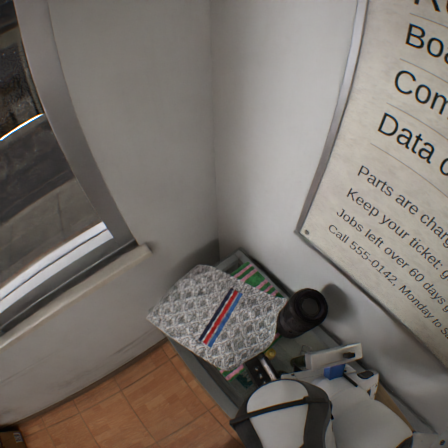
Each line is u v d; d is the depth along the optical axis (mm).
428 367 231
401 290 249
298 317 339
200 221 654
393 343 304
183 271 778
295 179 344
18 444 416
